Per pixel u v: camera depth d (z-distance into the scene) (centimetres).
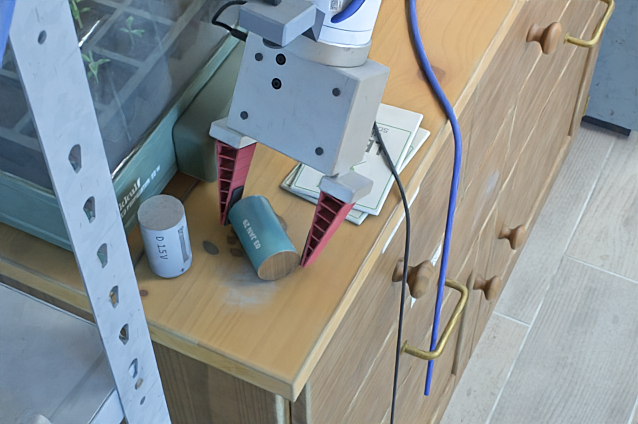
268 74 78.5
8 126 84.6
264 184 90.1
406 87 96.8
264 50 78.1
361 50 76.5
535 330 184.3
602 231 197.0
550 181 186.2
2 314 68.5
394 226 90.0
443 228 112.4
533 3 113.9
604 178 204.6
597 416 174.4
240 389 86.9
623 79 198.6
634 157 207.7
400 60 98.9
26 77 45.1
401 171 90.8
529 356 181.2
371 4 75.1
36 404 64.6
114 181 81.0
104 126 83.6
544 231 197.1
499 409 175.3
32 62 45.2
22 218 84.8
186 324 81.9
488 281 145.6
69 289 84.1
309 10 70.6
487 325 185.0
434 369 145.7
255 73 79.0
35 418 62.0
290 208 88.6
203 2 92.1
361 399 104.9
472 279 143.6
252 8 69.9
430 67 97.4
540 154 167.3
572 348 182.1
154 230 79.7
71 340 67.3
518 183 156.4
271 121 79.4
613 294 188.6
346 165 79.8
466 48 99.7
